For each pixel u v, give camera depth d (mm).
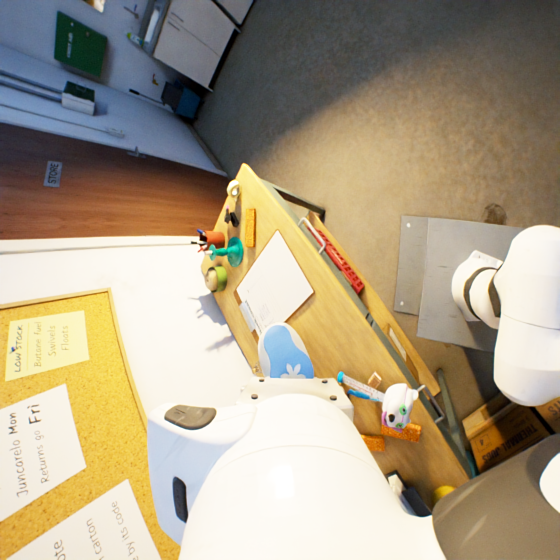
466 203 892
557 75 489
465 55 745
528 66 562
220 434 70
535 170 633
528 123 618
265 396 141
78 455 279
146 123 1580
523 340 189
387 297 1234
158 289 732
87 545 205
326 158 1387
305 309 628
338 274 681
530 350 179
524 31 535
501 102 684
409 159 1061
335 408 94
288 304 659
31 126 608
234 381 724
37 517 178
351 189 1308
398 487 429
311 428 66
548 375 154
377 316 1112
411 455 453
